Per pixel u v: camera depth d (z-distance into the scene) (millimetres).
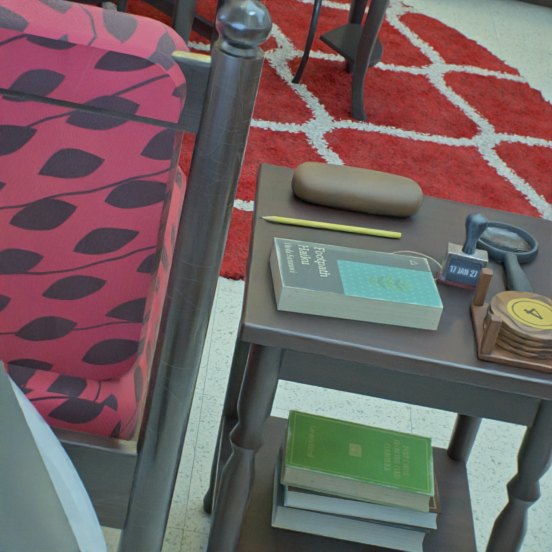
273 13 3915
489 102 3658
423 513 1794
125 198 1383
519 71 3932
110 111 1320
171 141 1337
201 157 1330
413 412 2393
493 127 3518
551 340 1534
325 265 1588
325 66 3652
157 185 1370
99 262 1436
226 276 2653
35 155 1359
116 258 1431
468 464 2296
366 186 1767
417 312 1560
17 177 1377
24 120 1334
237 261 2693
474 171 3270
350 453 1806
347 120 3372
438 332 1570
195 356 1433
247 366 1562
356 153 3226
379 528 1801
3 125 1339
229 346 2454
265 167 1841
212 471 2033
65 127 1336
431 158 3285
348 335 1527
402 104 3529
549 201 3208
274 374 1556
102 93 1309
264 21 1273
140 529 1528
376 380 1563
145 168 1359
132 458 1499
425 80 3709
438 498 1810
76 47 1280
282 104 3383
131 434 1572
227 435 1946
